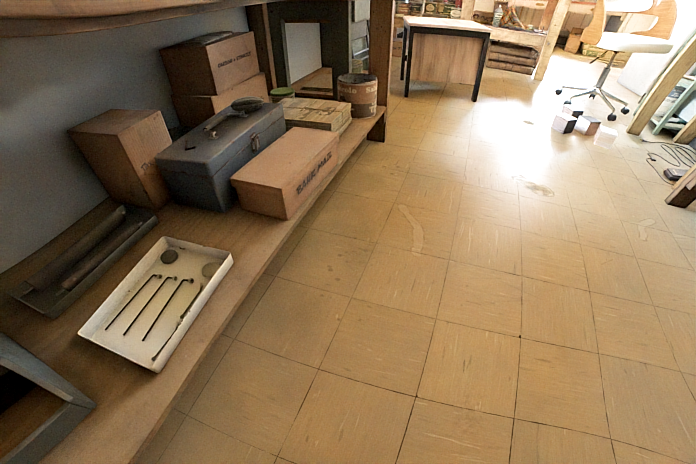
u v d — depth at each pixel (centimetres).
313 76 183.6
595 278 89.5
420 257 96.1
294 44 162.2
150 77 88.4
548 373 68.1
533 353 72.3
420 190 121.1
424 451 56.6
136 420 42.4
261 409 62.7
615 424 58.0
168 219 78.7
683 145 170.2
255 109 88.9
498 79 247.6
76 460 38.0
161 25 85.0
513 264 94.1
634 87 257.7
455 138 155.1
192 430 58.0
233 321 79.0
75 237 73.3
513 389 65.8
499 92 218.8
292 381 68.0
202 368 68.9
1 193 60.7
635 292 84.9
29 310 56.2
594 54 398.7
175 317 57.3
